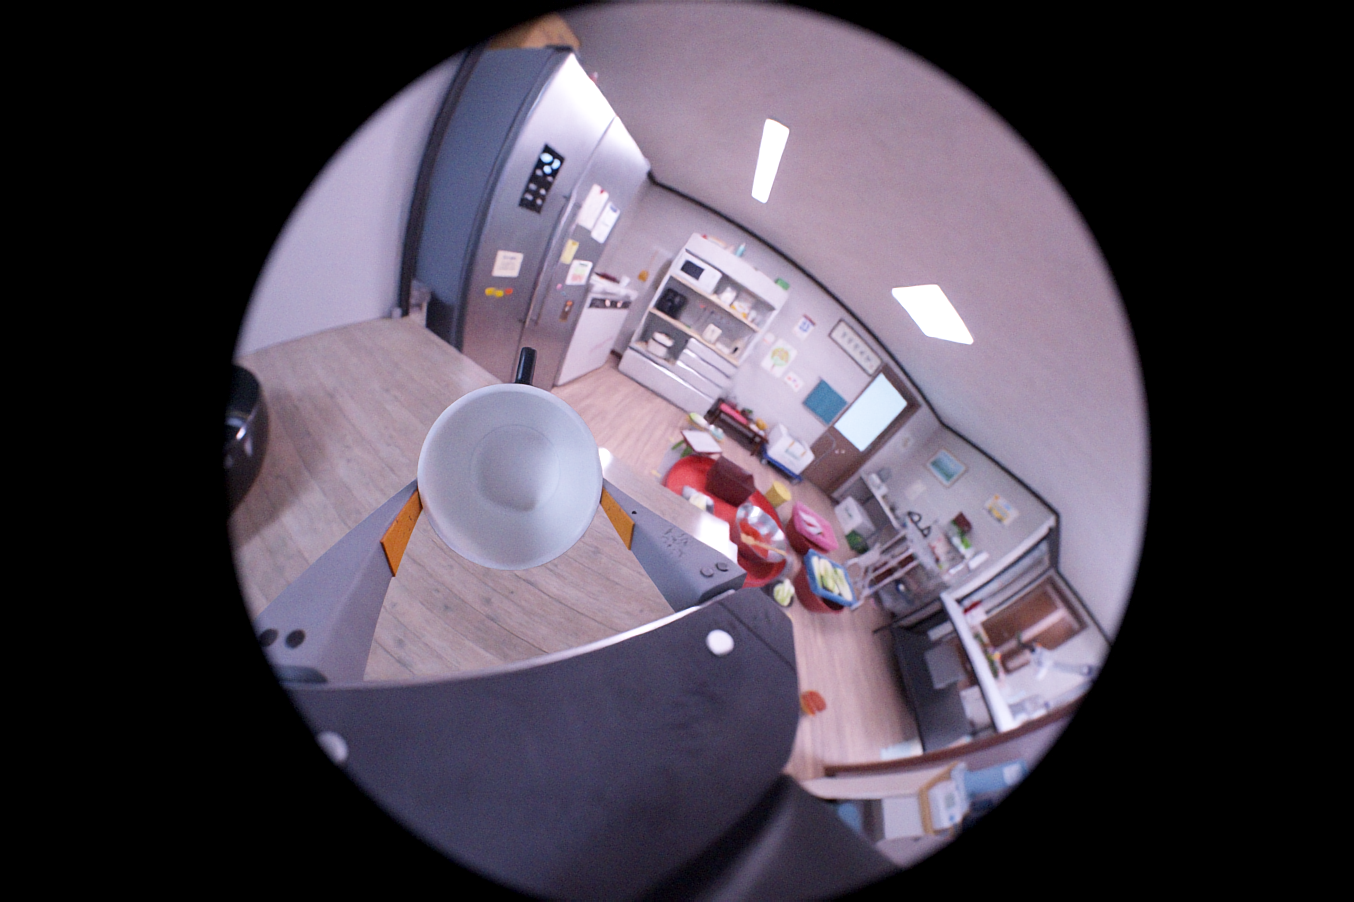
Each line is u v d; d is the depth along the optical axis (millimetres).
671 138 1038
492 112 273
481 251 568
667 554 82
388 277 329
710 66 367
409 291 401
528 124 326
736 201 1638
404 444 275
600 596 323
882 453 3252
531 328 1135
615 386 2570
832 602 1715
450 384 411
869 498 3533
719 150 999
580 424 118
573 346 1781
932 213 534
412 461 271
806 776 670
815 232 1405
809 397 2998
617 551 395
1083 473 530
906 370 2536
